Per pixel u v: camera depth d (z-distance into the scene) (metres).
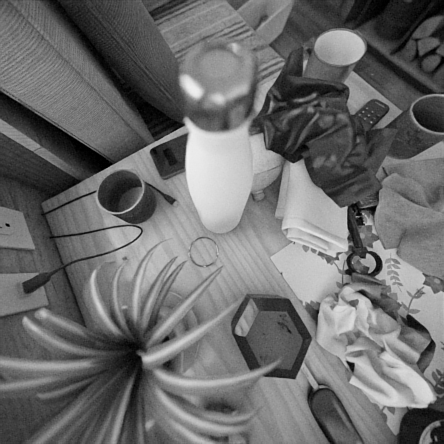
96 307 0.170
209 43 0.091
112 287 0.177
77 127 0.299
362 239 0.312
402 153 0.337
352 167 0.213
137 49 0.318
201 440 0.133
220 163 0.133
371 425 0.250
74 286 0.311
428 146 0.316
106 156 0.385
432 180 0.335
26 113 0.310
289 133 0.244
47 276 0.238
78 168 0.370
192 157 0.142
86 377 0.172
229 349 0.277
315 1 1.368
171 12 0.702
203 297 0.298
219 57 0.090
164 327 0.170
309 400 0.252
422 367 0.251
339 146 0.203
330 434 0.239
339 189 0.238
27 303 0.234
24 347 0.213
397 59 1.127
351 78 0.408
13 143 0.287
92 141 0.334
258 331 0.227
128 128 0.356
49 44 0.220
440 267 0.274
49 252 0.313
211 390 0.130
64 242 0.332
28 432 0.184
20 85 0.229
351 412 0.254
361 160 0.268
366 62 1.199
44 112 0.264
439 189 0.330
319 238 0.246
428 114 0.334
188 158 0.151
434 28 0.991
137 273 0.177
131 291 0.176
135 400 0.174
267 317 0.231
